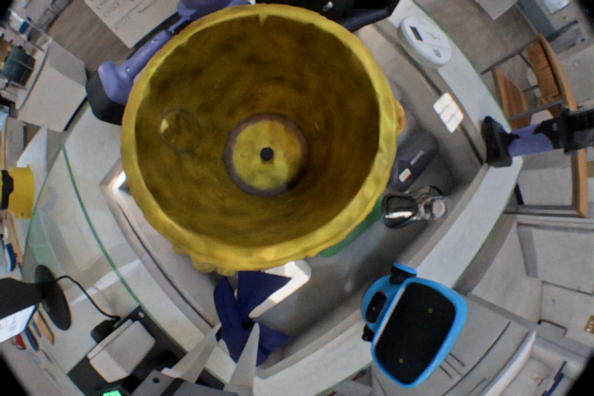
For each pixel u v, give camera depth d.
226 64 0.140
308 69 0.146
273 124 0.223
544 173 0.871
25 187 0.225
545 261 0.976
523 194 1.206
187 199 0.127
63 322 0.179
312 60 0.135
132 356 0.155
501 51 1.432
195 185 0.150
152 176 0.103
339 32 0.101
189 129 0.148
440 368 0.648
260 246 0.097
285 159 0.222
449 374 0.555
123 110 0.193
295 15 0.100
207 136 0.182
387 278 0.221
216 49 0.121
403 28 0.235
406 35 0.235
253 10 0.098
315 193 0.165
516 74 1.440
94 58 1.082
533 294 1.362
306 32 0.111
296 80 0.165
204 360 0.153
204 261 0.092
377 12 0.239
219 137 0.201
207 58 0.124
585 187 0.294
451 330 0.111
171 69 0.106
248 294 0.223
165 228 0.091
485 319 0.676
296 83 0.169
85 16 1.055
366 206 0.099
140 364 0.210
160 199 0.098
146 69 0.094
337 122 0.160
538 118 1.170
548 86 0.410
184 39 0.095
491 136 0.244
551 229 0.844
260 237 0.113
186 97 0.136
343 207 0.100
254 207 0.184
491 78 1.360
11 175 0.167
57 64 0.591
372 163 0.101
